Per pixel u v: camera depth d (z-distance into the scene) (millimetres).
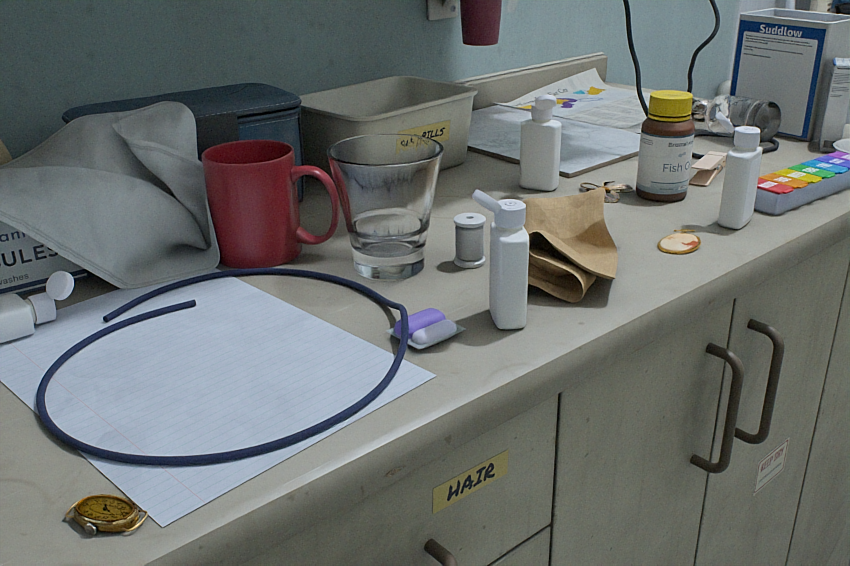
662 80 1602
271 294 704
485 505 635
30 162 768
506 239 607
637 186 908
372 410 541
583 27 1409
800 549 1169
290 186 745
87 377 585
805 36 1061
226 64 1012
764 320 857
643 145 884
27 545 434
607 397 702
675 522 869
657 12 1527
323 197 929
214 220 746
